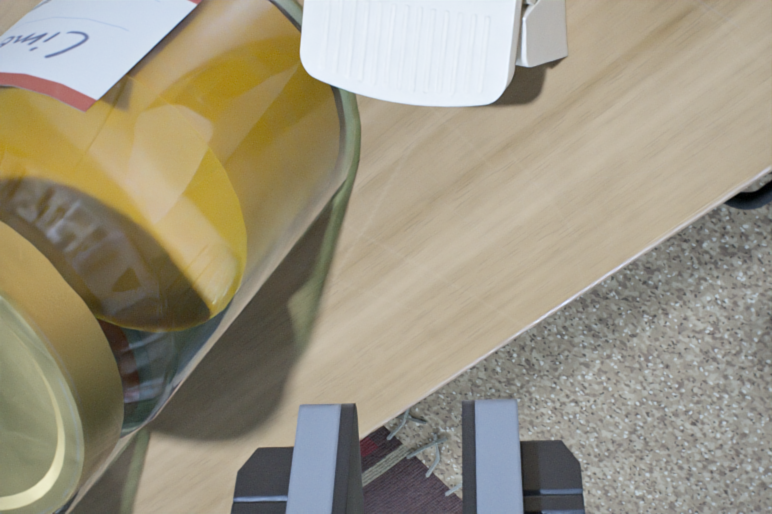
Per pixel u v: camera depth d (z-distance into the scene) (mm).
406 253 462
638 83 408
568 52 411
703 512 1533
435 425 1605
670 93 406
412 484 1652
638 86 408
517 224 443
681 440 1500
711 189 415
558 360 1508
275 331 496
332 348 491
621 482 1552
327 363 495
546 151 428
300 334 493
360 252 468
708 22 393
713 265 1394
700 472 1510
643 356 1469
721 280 1398
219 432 528
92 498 568
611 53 406
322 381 499
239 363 509
